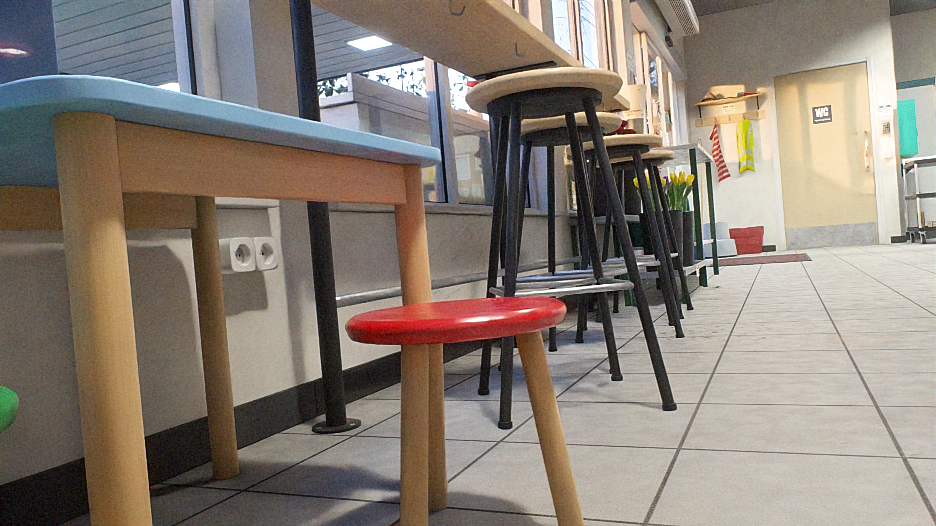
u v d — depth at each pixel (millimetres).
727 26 8550
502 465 1085
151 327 1158
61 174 516
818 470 950
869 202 8040
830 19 8101
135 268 1137
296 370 1490
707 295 3577
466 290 2311
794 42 8264
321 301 1396
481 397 1590
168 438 1162
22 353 961
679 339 2201
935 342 1798
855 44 8012
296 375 1489
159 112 538
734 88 8554
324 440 1325
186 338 1224
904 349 1740
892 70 7880
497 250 1567
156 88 534
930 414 1168
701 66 8694
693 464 1017
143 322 1144
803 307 2752
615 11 5168
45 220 890
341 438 1330
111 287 521
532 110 1484
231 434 1141
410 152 897
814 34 8175
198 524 941
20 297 963
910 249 6359
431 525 871
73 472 1006
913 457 970
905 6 8973
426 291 977
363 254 1758
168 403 1179
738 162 8579
